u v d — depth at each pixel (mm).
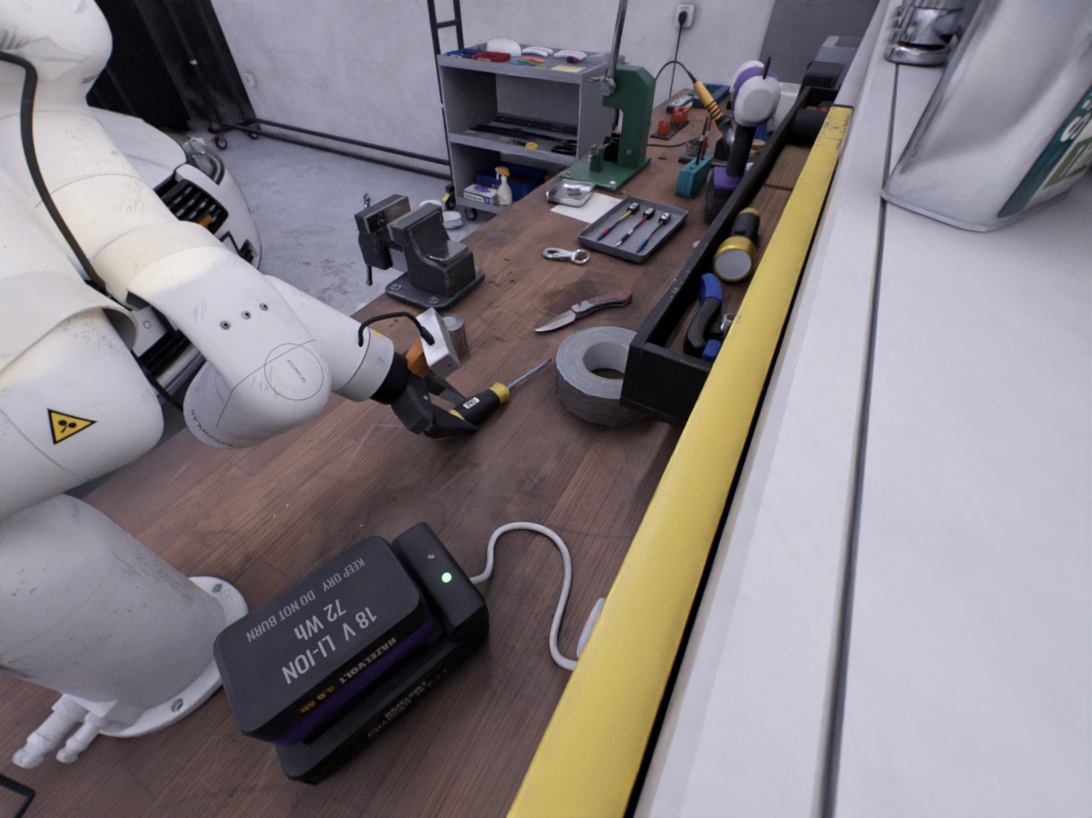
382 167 3835
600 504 512
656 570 135
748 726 89
